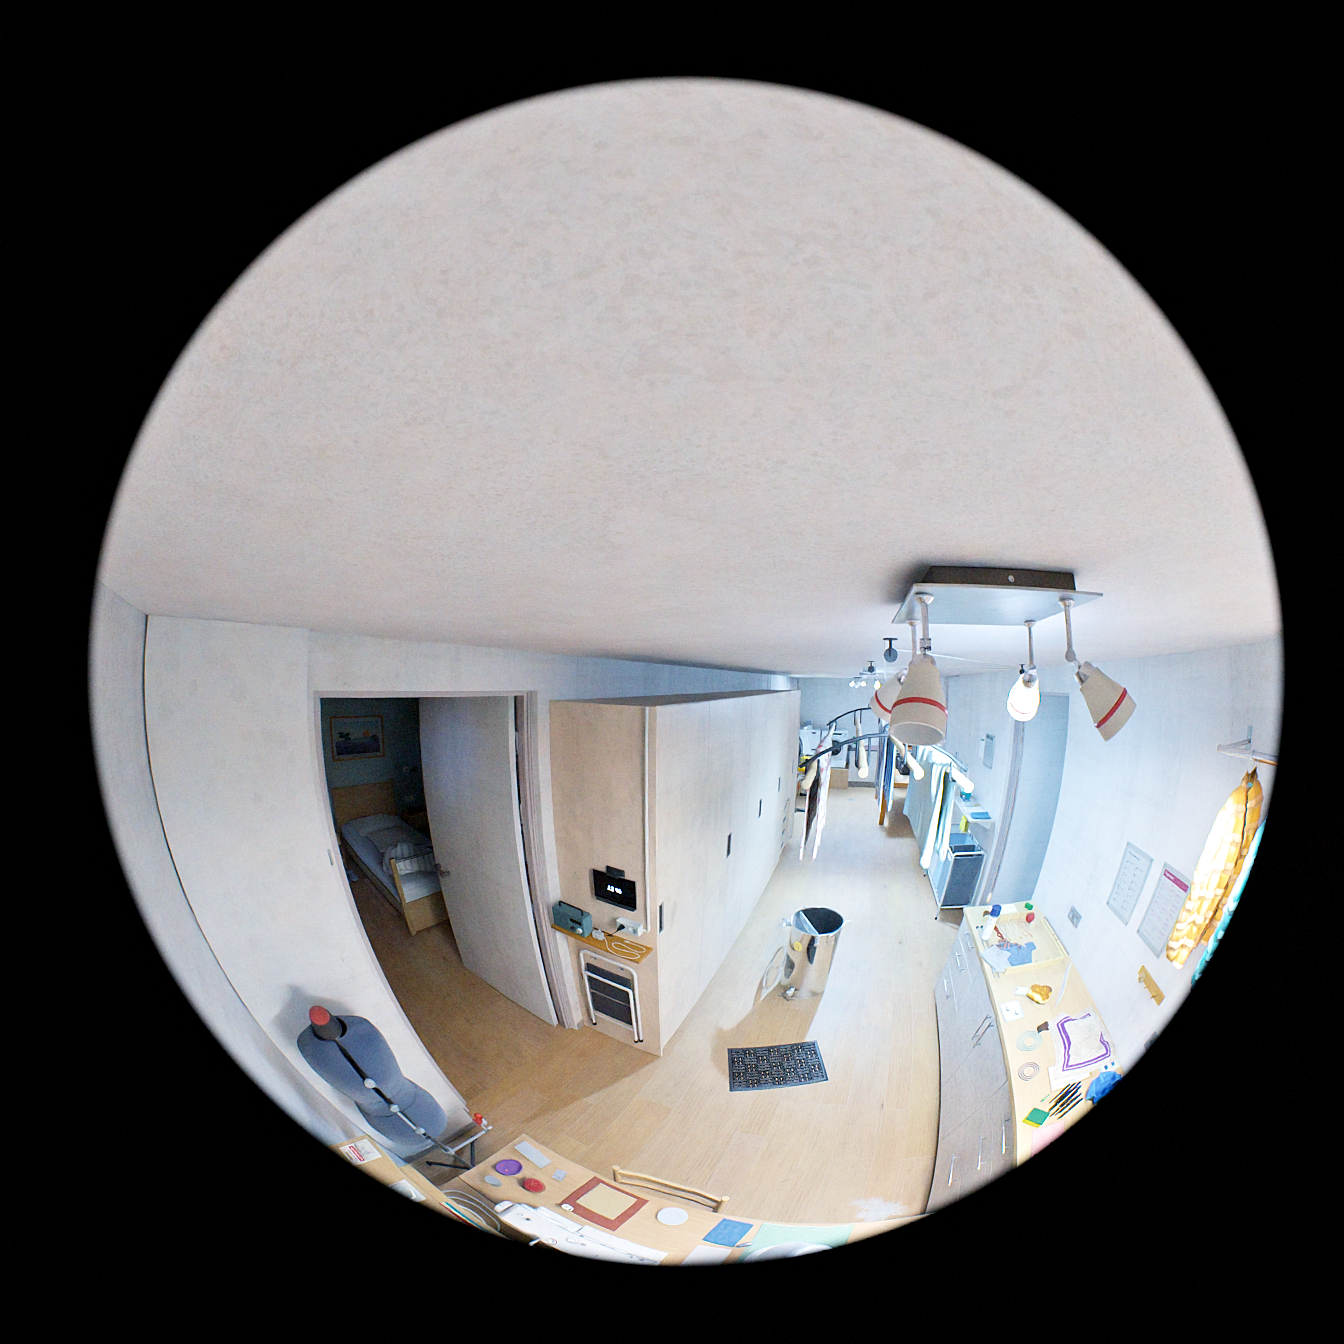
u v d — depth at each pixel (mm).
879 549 308
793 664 2565
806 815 1189
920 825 1106
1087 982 544
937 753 1055
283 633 621
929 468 165
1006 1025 647
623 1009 1600
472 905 1943
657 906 1559
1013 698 442
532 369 109
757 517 268
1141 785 727
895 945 2494
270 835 513
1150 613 280
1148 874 488
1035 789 2339
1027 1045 458
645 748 1569
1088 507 136
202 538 114
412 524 240
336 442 113
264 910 403
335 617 594
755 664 2681
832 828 5720
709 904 2190
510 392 121
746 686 5029
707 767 2103
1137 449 61
